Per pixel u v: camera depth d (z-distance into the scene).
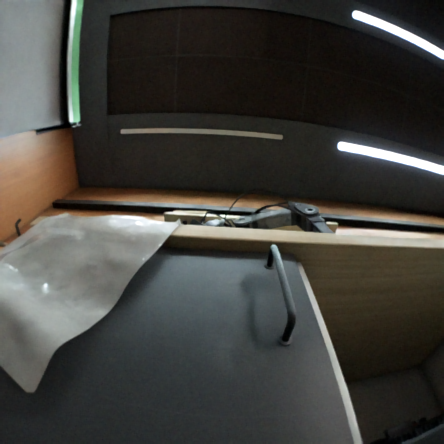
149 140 2.078
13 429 0.092
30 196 1.525
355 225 1.855
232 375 0.184
